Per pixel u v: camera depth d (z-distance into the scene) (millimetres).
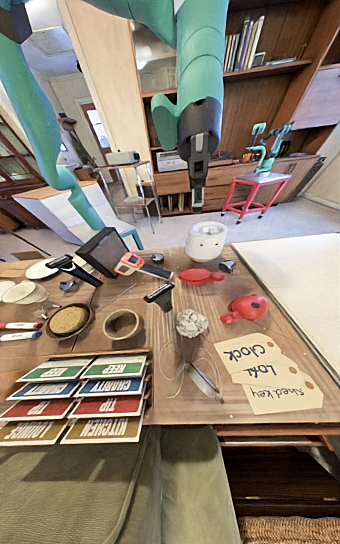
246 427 365
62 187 507
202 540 177
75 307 298
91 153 4219
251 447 541
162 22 177
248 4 906
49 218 1428
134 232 744
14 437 155
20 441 151
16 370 248
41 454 221
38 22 1721
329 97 1168
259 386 200
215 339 253
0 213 2165
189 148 211
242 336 251
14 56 222
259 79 1212
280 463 434
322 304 262
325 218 1738
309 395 189
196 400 197
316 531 290
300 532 290
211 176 1652
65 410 169
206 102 170
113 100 1291
